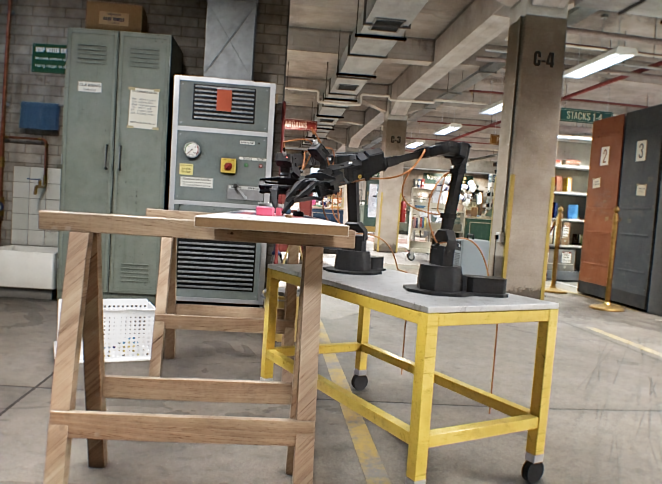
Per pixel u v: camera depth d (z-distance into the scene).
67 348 1.350
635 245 5.786
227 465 1.734
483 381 2.818
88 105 4.066
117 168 4.108
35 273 4.147
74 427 1.325
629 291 5.837
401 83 10.726
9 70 4.484
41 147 4.544
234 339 3.342
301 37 8.421
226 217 1.107
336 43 8.463
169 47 4.078
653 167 5.564
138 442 1.855
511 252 5.443
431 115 14.940
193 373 2.636
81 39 4.031
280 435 1.361
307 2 7.366
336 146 21.307
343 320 4.136
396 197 11.785
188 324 2.526
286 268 2.180
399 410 2.319
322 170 1.626
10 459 1.659
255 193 4.147
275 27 4.607
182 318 2.522
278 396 1.645
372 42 6.814
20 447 1.745
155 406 2.187
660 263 5.400
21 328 3.270
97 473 1.624
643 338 4.189
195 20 4.559
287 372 2.528
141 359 2.790
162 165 4.128
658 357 3.577
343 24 8.141
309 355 1.395
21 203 4.549
